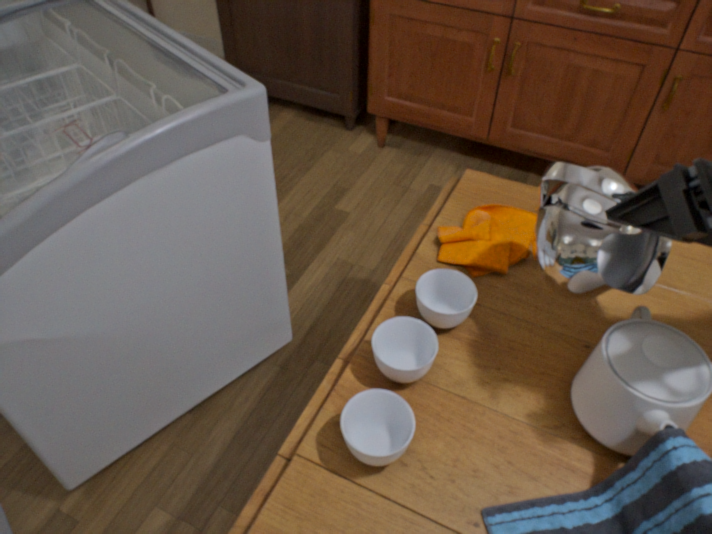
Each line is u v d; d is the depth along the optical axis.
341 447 0.710
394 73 2.176
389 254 2.031
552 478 0.684
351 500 0.663
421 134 2.586
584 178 0.618
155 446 1.506
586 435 0.725
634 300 0.888
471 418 0.740
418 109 2.228
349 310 1.845
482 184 1.094
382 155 2.466
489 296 0.891
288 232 2.108
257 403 1.600
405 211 2.200
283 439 1.524
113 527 1.359
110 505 1.396
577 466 0.695
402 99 2.240
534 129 2.069
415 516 0.651
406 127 2.627
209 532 1.353
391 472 0.688
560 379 0.784
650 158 1.942
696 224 0.526
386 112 2.305
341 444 0.713
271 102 2.775
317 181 2.330
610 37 1.755
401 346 0.804
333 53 2.324
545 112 2.005
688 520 0.540
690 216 0.525
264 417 1.569
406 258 0.990
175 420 1.560
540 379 0.783
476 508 0.658
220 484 1.436
